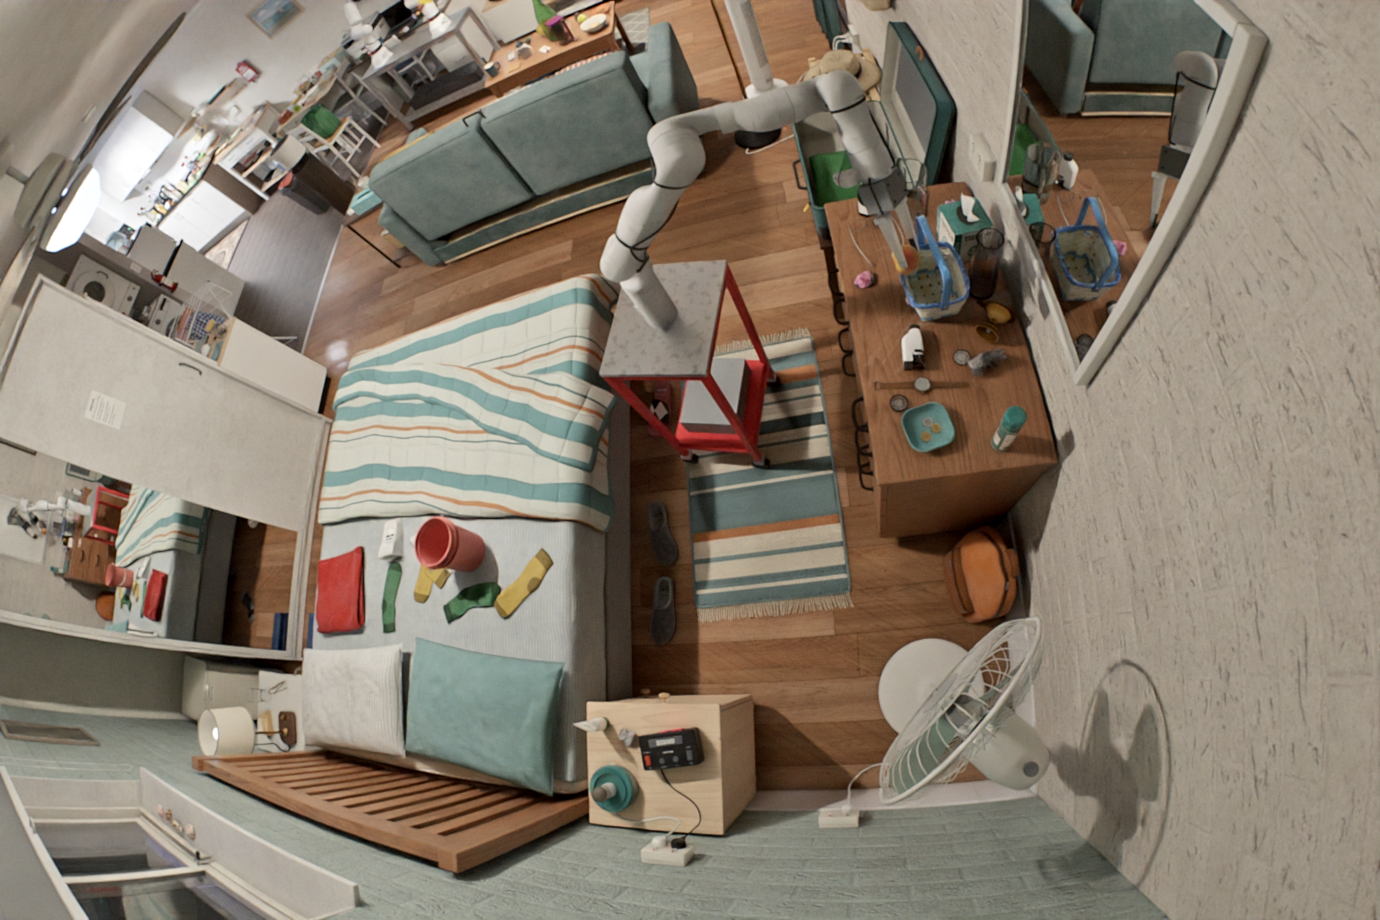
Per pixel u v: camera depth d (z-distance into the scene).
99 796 1.044
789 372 2.289
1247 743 0.437
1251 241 0.368
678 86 2.374
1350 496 0.282
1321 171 0.225
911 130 1.625
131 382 2.050
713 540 2.208
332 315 3.746
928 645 1.806
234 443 2.663
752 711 1.881
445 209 2.830
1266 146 0.287
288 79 4.193
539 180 2.700
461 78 3.781
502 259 3.155
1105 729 0.910
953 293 1.276
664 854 1.196
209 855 0.997
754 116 0.844
